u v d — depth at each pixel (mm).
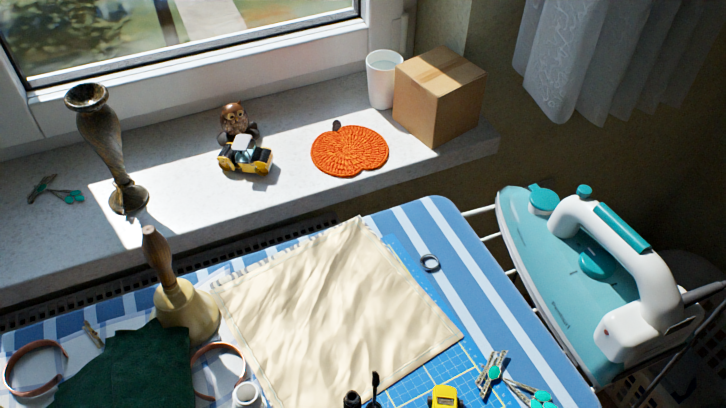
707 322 627
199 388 589
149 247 533
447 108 838
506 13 861
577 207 604
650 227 1659
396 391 581
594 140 1209
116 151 742
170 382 563
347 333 626
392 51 927
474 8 830
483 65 919
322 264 691
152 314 638
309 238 725
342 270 685
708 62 1175
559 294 627
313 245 716
